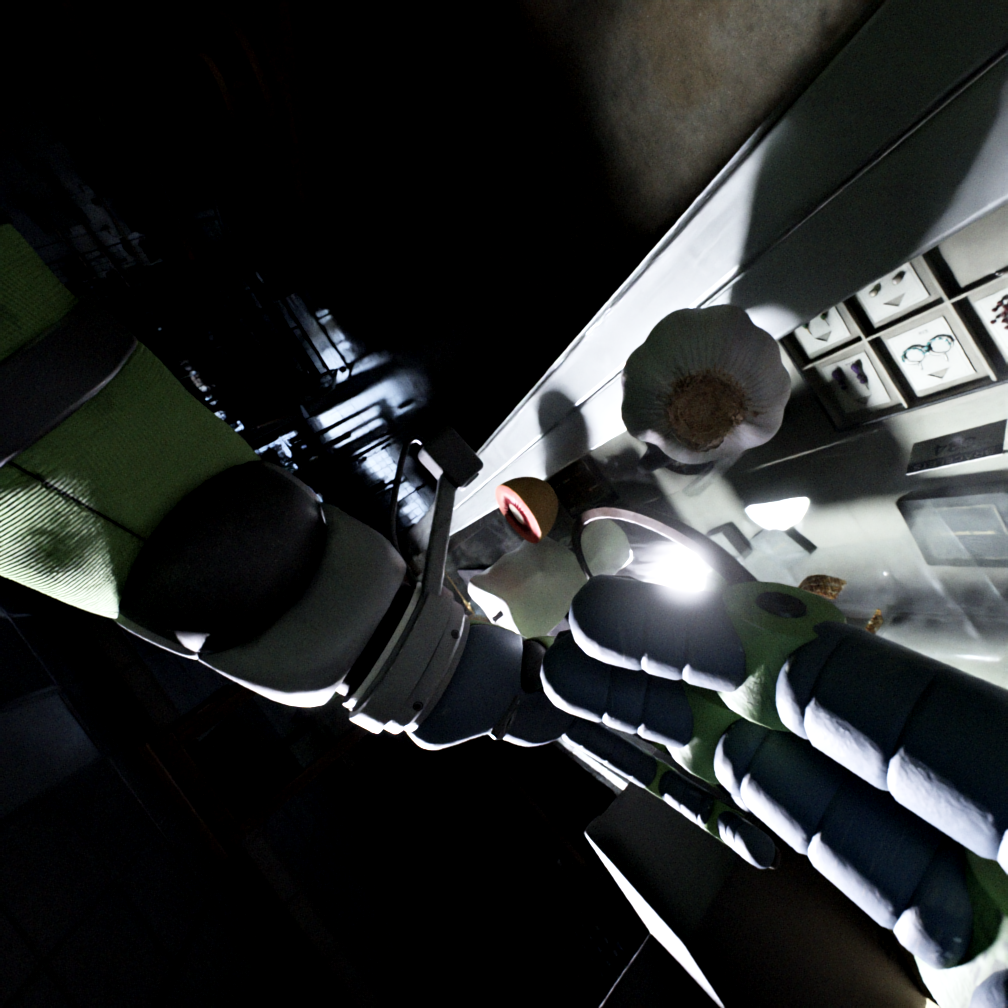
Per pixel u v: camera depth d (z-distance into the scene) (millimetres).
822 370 544
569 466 1089
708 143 940
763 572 811
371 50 1575
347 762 3497
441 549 190
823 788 55
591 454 1029
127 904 2491
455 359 2394
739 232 140
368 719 169
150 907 2612
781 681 53
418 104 1551
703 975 217
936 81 95
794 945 243
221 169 1591
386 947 4531
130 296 3649
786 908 243
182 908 2817
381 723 169
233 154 1497
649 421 136
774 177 126
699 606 61
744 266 146
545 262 1493
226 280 4189
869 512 600
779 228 131
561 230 1367
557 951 5762
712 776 69
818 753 58
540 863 6940
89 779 2802
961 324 419
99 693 3400
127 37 1541
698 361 123
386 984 4050
